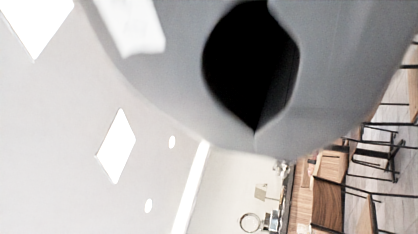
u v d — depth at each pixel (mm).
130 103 4023
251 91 109
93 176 3487
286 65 101
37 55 2487
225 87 96
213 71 90
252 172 7220
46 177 2810
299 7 61
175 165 6022
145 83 91
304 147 108
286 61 103
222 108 94
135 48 79
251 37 113
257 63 115
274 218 6135
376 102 77
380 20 59
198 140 7301
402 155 3537
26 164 2576
